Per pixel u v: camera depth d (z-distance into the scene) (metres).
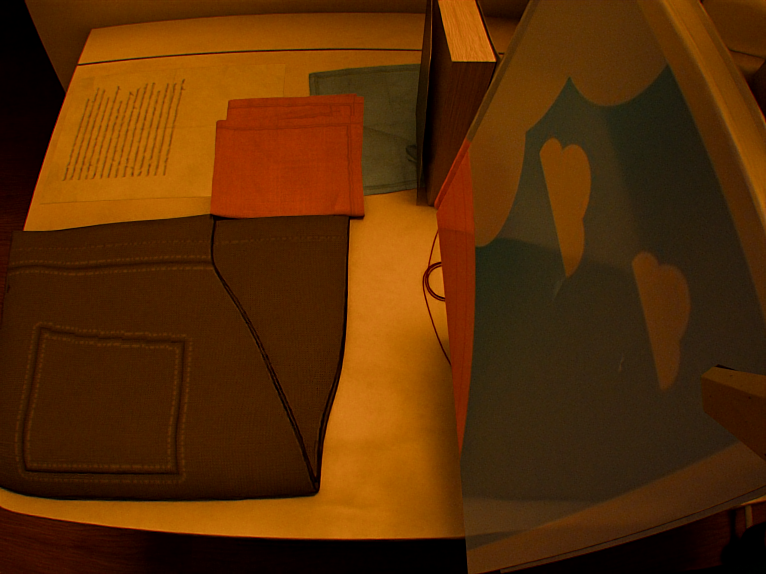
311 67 0.647
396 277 0.543
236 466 0.441
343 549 1.138
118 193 0.574
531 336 0.241
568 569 1.124
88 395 0.467
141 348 0.491
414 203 0.576
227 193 0.565
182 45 0.662
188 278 0.517
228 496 0.450
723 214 0.138
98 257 0.520
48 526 1.122
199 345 0.494
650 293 0.167
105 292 0.509
